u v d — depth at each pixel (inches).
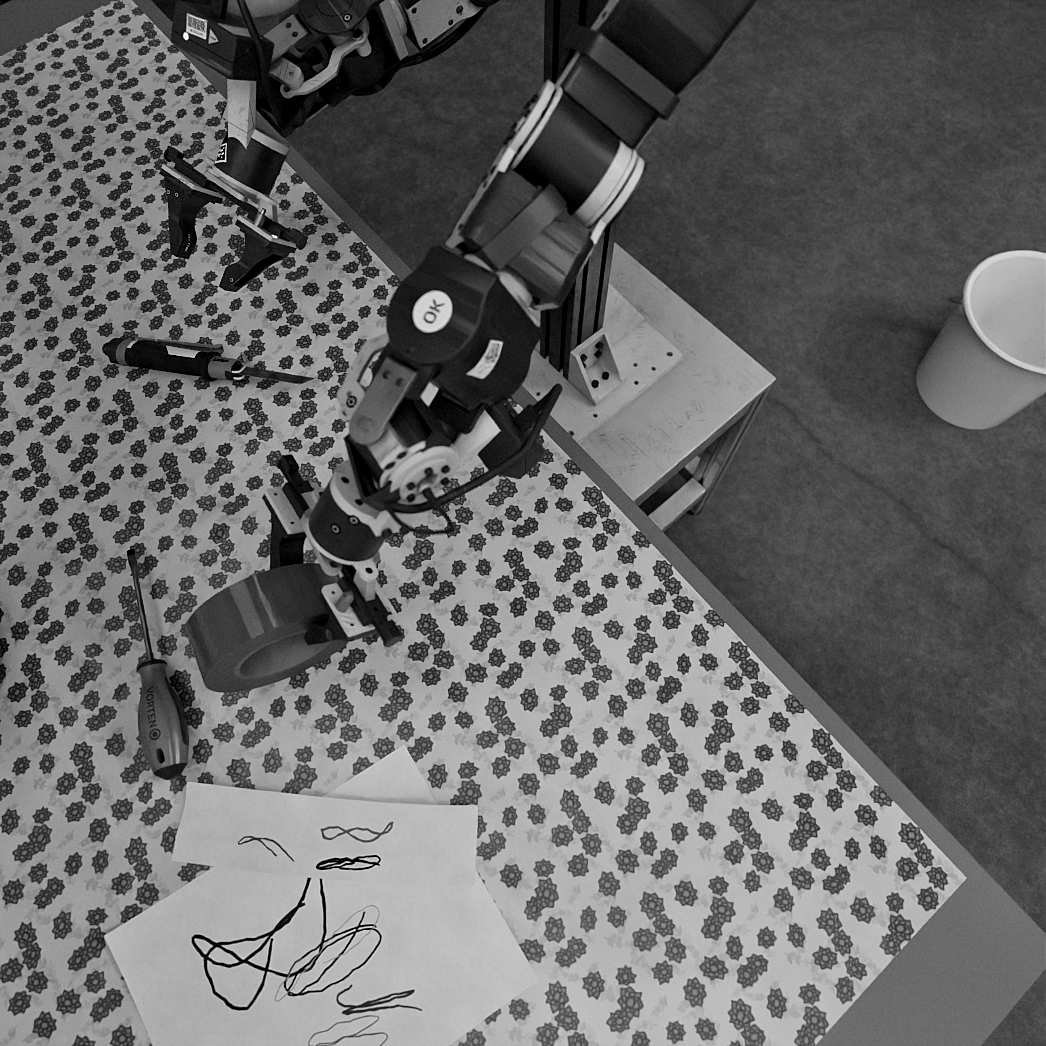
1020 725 53.13
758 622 56.11
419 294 18.10
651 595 27.88
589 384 40.46
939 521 58.97
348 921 23.93
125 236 34.45
